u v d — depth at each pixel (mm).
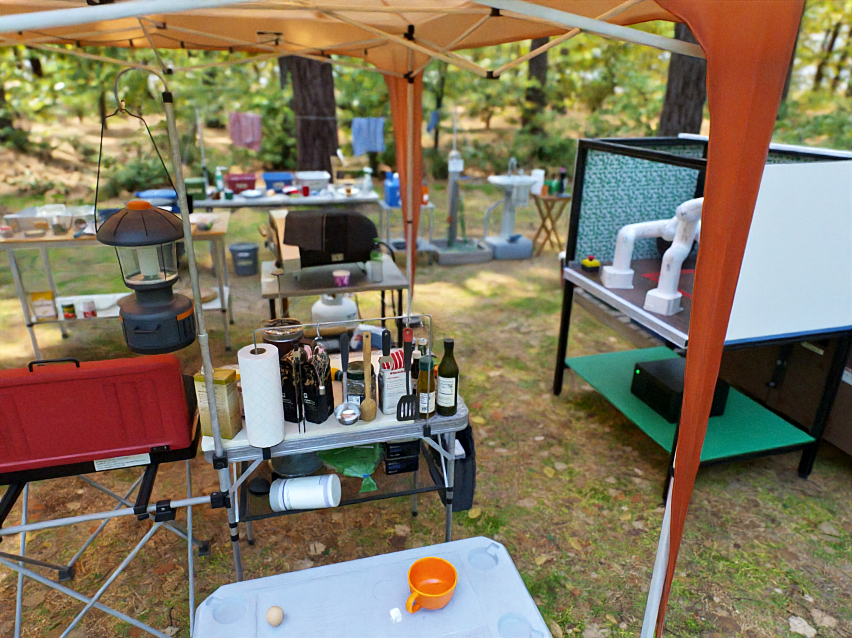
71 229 3672
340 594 1566
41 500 2594
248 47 3550
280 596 1558
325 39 3648
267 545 2351
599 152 3049
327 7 2226
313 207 8500
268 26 3537
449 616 1507
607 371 3325
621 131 11505
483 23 2652
